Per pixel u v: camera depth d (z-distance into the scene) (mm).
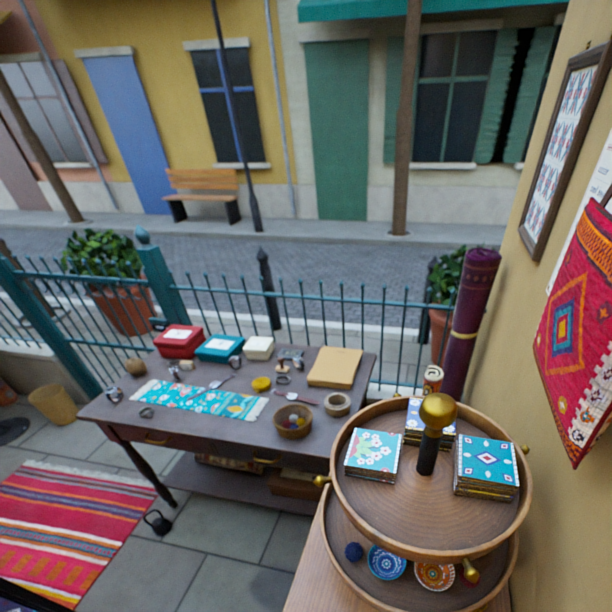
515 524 463
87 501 1940
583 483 489
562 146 760
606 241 370
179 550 1714
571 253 445
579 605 456
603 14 658
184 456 1937
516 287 1011
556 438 598
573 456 410
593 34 694
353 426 638
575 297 409
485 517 507
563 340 432
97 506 1913
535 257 824
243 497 1721
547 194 818
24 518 1865
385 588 594
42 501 1946
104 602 1537
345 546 653
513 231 1153
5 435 2347
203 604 1522
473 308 1226
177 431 1241
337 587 719
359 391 1395
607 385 342
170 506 1874
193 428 1251
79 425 2429
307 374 1493
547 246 789
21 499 1959
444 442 588
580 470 503
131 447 1531
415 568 589
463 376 1462
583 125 648
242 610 1500
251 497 1720
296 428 1154
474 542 478
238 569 1636
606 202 413
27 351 2312
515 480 491
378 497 537
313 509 1661
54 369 2361
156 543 1745
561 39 913
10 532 1803
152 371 1537
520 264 1003
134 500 1938
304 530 1781
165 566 1654
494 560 626
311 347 1664
